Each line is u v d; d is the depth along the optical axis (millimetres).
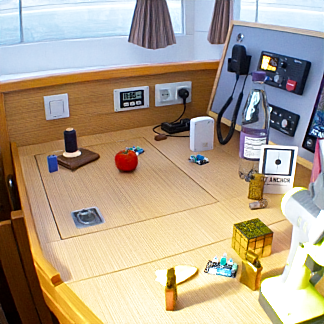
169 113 1443
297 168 1082
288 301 508
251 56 1208
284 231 782
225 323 544
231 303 586
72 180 990
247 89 1216
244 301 590
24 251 1067
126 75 1292
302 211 472
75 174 1024
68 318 610
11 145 1172
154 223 809
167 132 1343
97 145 1229
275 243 742
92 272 650
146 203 889
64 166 1061
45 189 938
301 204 480
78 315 552
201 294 607
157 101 1397
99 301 582
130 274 651
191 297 600
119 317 551
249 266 604
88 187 956
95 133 1330
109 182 985
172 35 1480
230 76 1301
